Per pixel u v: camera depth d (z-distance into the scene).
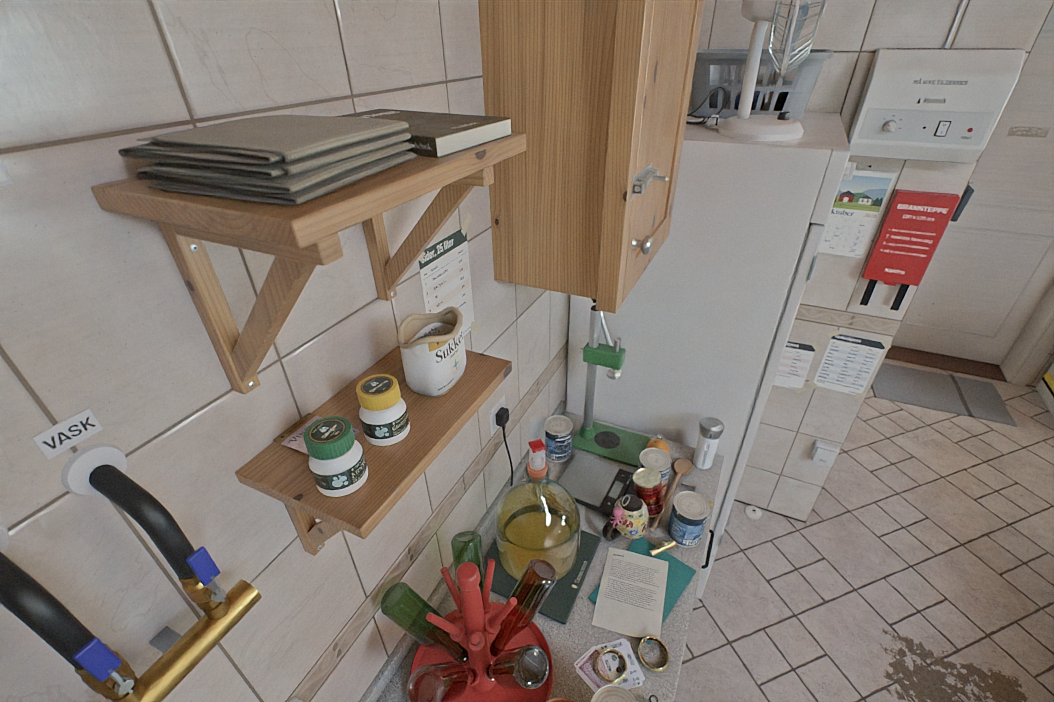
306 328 0.616
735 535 2.246
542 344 1.402
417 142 0.455
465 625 0.871
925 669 1.770
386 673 0.986
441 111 0.755
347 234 0.641
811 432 2.049
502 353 1.169
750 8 1.057
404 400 0.674
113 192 0.375
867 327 1.746
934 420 2.877
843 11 1.351
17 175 0.349
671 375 1.487
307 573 0.726
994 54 1.219
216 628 0.510
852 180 1.532
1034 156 2.717
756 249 1.197
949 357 3.407
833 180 1.057
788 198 1.111
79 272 0.394
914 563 2.119
